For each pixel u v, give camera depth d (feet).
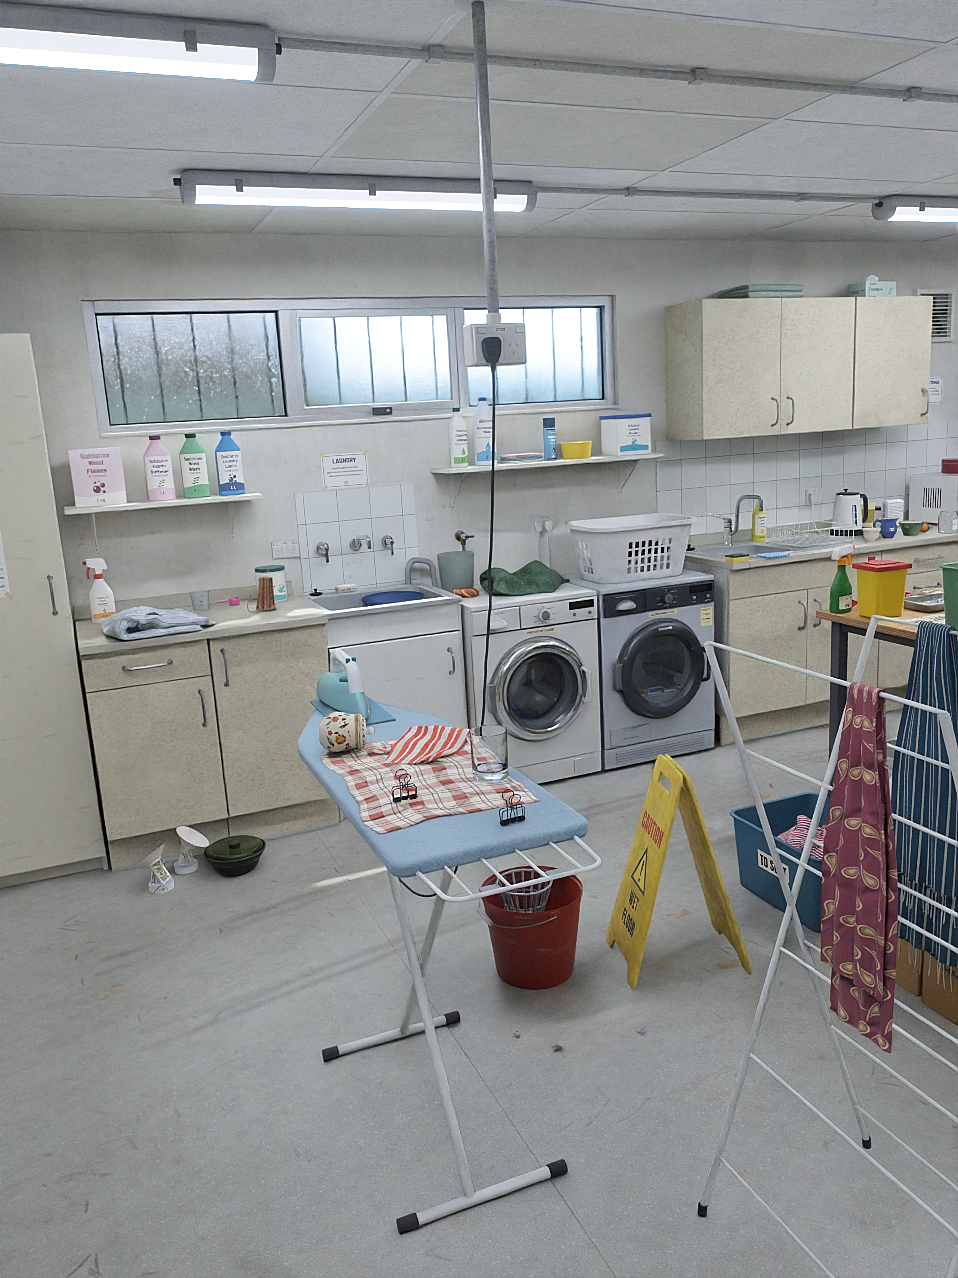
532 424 15.412
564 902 9.854
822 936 5.151
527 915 9.046
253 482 13.951
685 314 15.435
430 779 6.750
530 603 13.830
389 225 13.384
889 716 16.714
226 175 10.079
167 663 11.916
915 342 16.701
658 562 14.812
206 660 12.207
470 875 11.770
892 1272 6.099
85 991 9.764
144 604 13.627
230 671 12.345
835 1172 6.915
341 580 14.671
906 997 8.879
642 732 14.930
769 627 15.433
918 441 18.407
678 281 15.936
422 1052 8.506
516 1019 8.894
